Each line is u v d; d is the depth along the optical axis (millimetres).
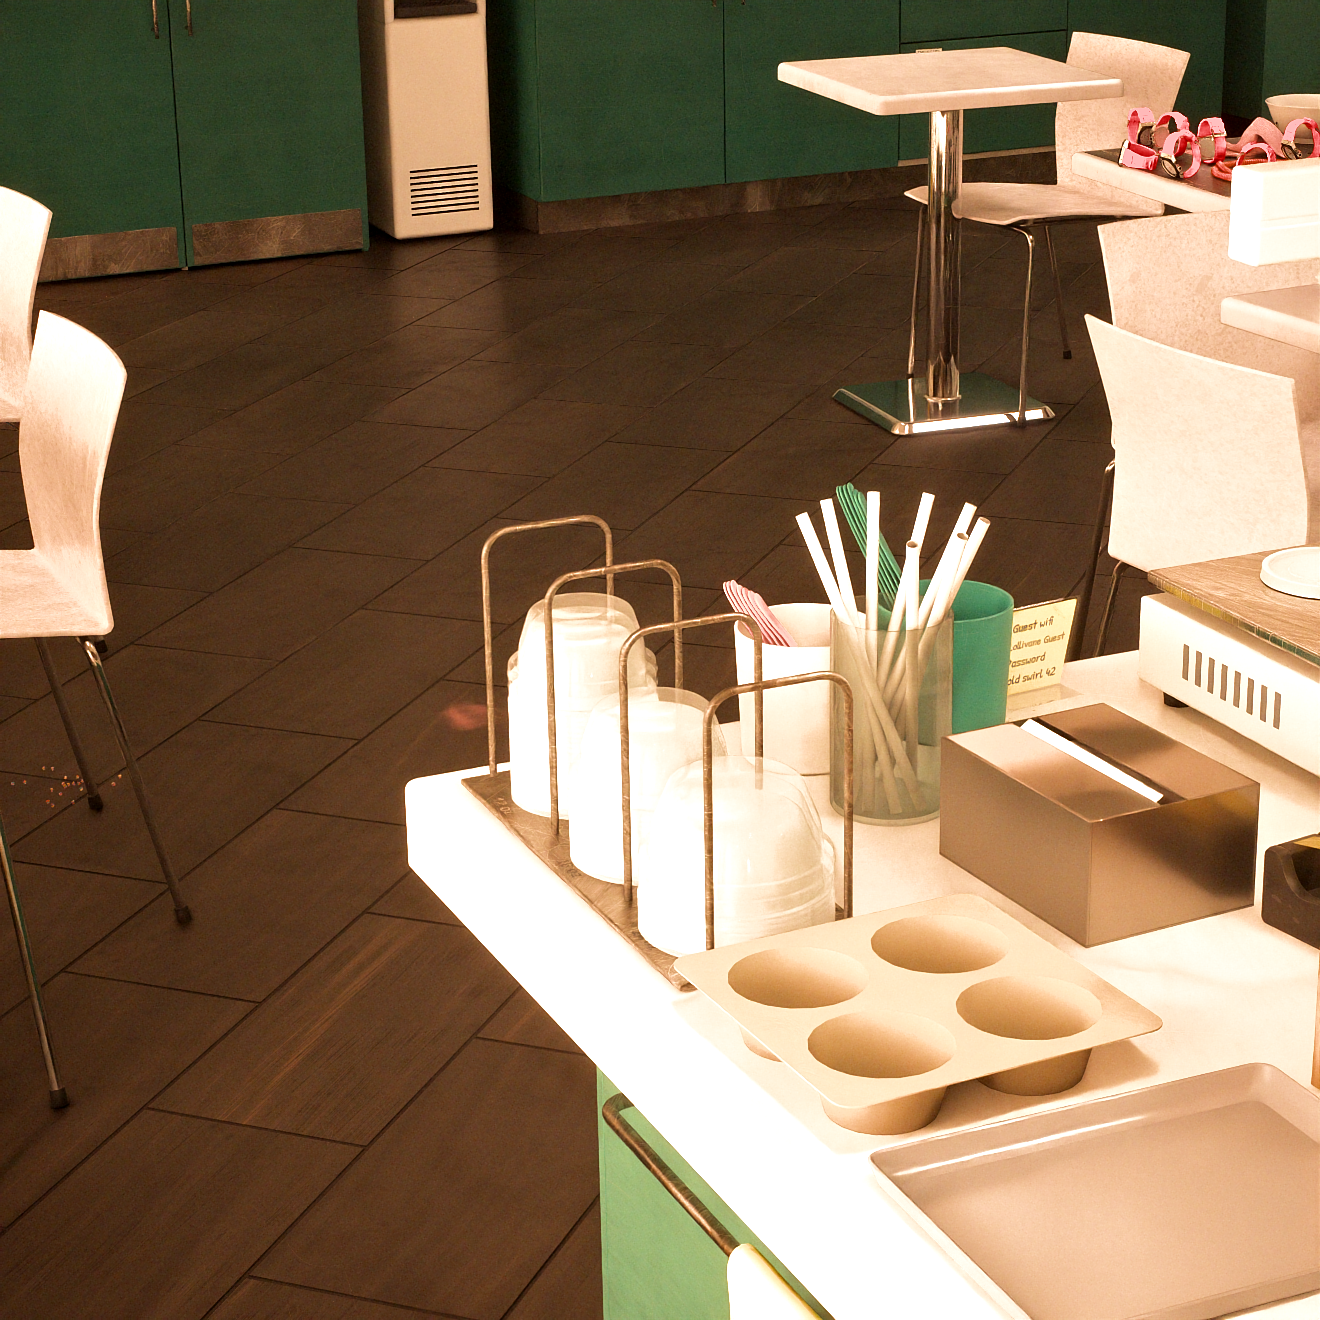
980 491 6082
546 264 8305
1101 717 2096
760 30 8758
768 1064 1797
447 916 4134
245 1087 3661
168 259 8271
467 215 8663
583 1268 3245
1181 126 5340
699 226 8783
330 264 8360
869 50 8926
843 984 1846
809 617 2303
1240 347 4818
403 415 6751
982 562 5628
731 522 5907
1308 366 4856
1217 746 2285
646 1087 1871
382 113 8538
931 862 2083
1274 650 2230
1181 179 5179
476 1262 3261
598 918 2004
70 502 4130
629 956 1946
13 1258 3287
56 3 7935
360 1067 3706
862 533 2299
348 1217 3358
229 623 5366
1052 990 1809
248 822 4472
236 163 8271
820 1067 1702
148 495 6168
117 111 8090
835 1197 1645
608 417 6701
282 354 7338
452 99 8538
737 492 6108
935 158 6506
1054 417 6630
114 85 8065
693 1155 1814
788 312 7678
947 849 2085
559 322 7616
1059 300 7077
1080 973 1813
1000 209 6581
